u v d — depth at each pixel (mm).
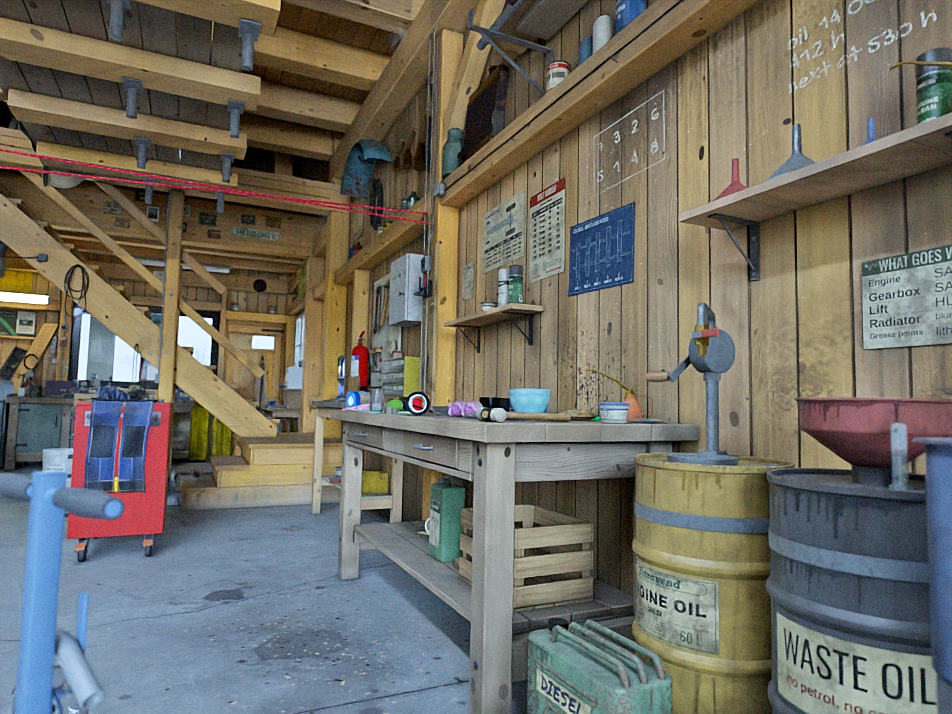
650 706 1173
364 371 5294
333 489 5416
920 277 1350
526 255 2972
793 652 1073
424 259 3684
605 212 2414
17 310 7918
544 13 2634
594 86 2290
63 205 5497
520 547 1896
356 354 5286
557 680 1308
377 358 5067
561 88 2499
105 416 3306
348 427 3063
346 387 5001
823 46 1597
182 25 2699
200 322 5918
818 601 1031
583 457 1839
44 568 800
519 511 2348
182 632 2371
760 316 1731
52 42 2738
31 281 8010
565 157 2700
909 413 1018
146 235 6606
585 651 1338
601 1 2520
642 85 2247
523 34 2855
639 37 2065
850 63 1528
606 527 2306
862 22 1505
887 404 1027
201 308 8738
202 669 2053
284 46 4640
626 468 1905
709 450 1576
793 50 1678
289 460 5271
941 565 724
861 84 1500
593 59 2303
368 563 3434
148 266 8605
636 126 2267
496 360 3198
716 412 1579
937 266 1321
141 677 1985
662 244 2108
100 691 786
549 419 1813
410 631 2432
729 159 1860
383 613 2631
